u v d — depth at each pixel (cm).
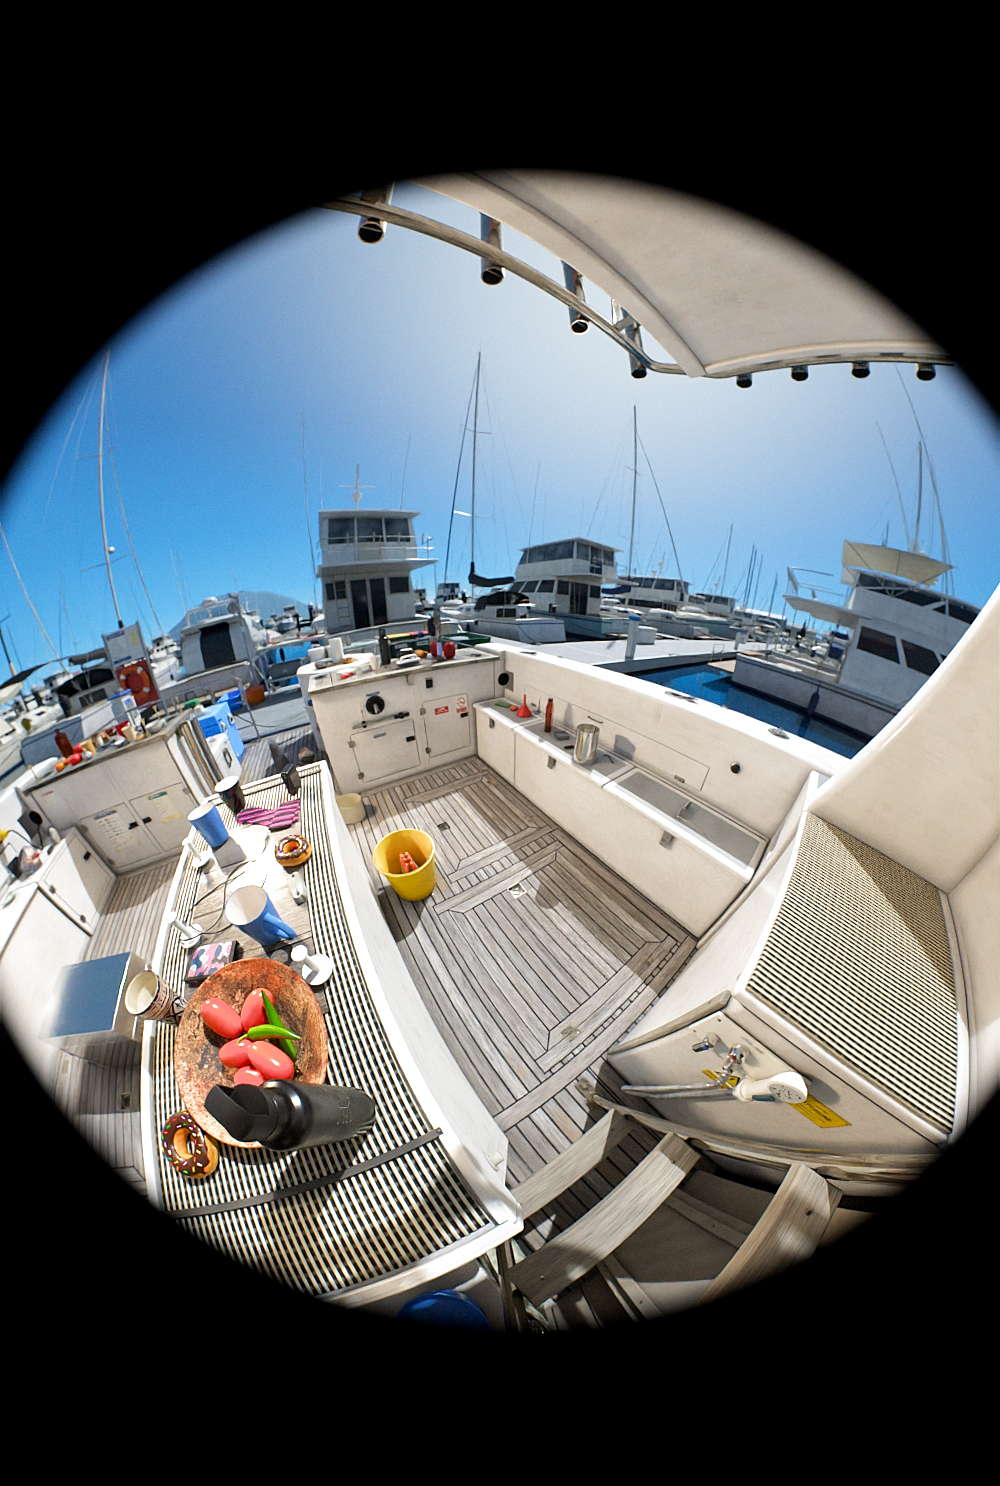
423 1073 27.5
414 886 116.7
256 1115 7.6
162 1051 14.6
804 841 49.0
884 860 39.1
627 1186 16.0
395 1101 22.4
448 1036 74.0
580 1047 71.5
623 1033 74.6
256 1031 22.3
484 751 231.8
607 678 153.9
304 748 210.0
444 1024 77.7
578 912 122.4
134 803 91.7
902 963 19.7
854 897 33.9
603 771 141.0
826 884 38.2
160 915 80.6
